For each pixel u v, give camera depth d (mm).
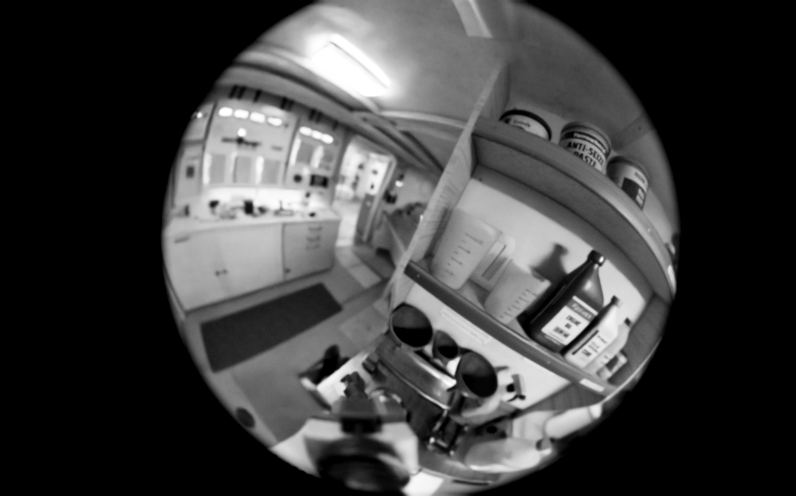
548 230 289
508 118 204
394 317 446
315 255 1533
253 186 886
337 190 4835
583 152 148
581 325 186
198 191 431
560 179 179
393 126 889
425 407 344
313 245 1445
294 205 1337
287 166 1115
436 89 405
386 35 190
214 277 570
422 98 498
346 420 62
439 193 248
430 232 320
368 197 2951
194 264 371
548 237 291
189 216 327
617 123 108
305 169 1260
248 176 804
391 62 312
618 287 196
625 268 185
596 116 149
